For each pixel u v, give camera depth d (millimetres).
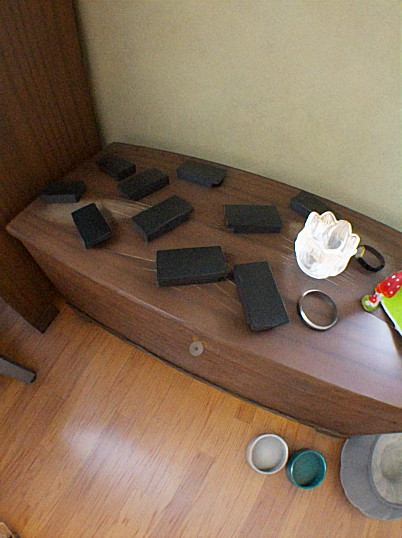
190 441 612
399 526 372
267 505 485
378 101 338
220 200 506
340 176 505
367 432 425
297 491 502
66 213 487
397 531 364
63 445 579
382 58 275
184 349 487
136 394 696
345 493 451
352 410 347
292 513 462
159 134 663
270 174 604
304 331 330
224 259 378
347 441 538
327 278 387
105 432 618
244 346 320
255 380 437
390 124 355
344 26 268
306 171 545
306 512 458
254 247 427
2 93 371
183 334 412
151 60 486
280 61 379
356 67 314
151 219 433
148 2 365
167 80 518
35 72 413
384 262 391
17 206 548
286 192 532
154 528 449
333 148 466
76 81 531
